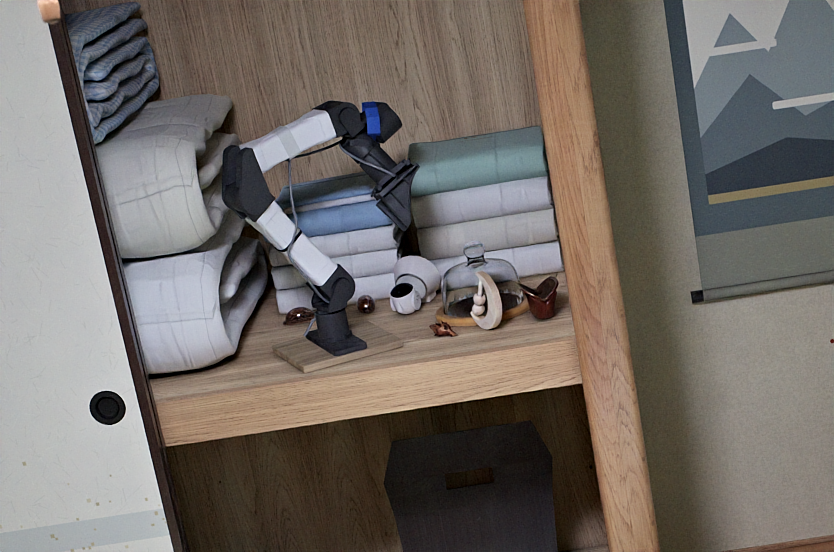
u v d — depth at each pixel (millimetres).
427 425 4743
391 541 4839
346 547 4840
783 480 4431
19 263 3646
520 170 4217
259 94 4466
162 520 3825
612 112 4142
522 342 3845
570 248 3659
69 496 3801
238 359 4035
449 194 4241
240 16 4407
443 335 3970
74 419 3750
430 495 4504
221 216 4019
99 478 3791
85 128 3582
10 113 3554
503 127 4512
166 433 3841
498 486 4503
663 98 4136
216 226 3932
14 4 3491
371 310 4224
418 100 4484
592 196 3627
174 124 4000
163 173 3800
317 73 4455
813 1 4075
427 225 4259
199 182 4007
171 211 3815
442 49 4448
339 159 4522
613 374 3743
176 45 4423
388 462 4490
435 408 4730
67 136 3572
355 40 4434
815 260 4258
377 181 3926
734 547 4480
